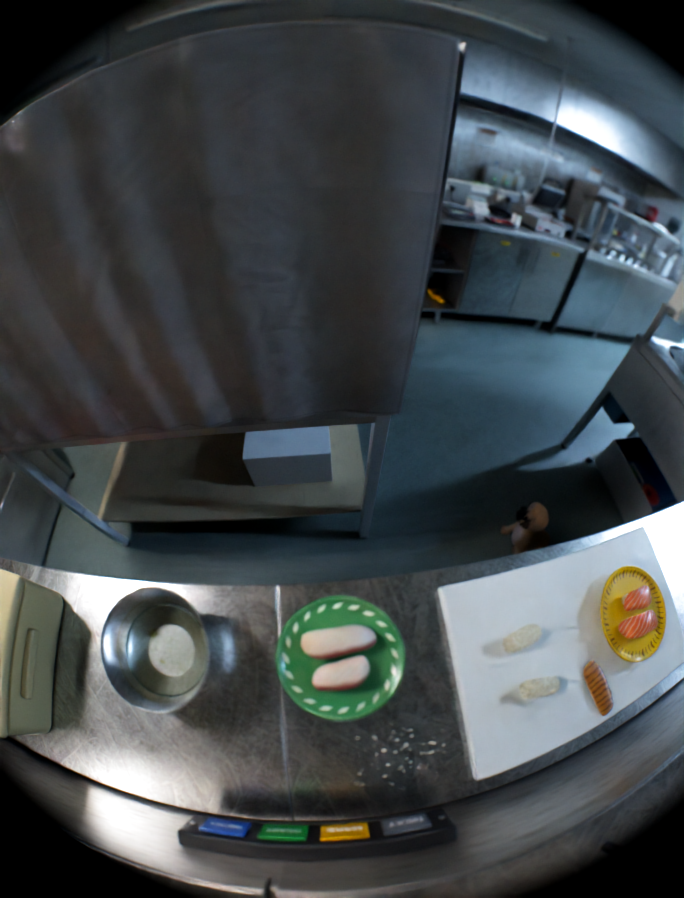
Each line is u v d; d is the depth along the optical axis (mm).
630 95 1132
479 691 277
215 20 881
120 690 216
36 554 959
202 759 216
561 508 1369
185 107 179
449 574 384
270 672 298
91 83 112
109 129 167
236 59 150
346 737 255
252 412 570
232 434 1289
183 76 150
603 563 370
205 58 140
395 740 253
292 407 569
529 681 271
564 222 3058
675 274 1907
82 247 264
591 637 304
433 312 2452
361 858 117
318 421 641
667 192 2453
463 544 1259
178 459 1194
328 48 157
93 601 315
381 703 268
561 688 267
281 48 151
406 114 220
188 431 610
